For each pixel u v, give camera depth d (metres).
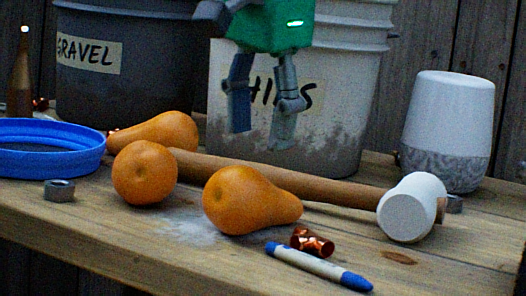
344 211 0.908
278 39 0.702
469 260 0.786
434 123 1.003
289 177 0.890
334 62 0.986
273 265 0.714
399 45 1.278
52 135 1.028
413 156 1.024
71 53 1.158
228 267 0.696
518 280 0.682
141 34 1.130
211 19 0.653
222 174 0.763
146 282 0.710
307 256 0.711
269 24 0.695
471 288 0.710
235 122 0.781
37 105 1.237
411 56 1.271
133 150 0.816
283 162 1.010
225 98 1.028
